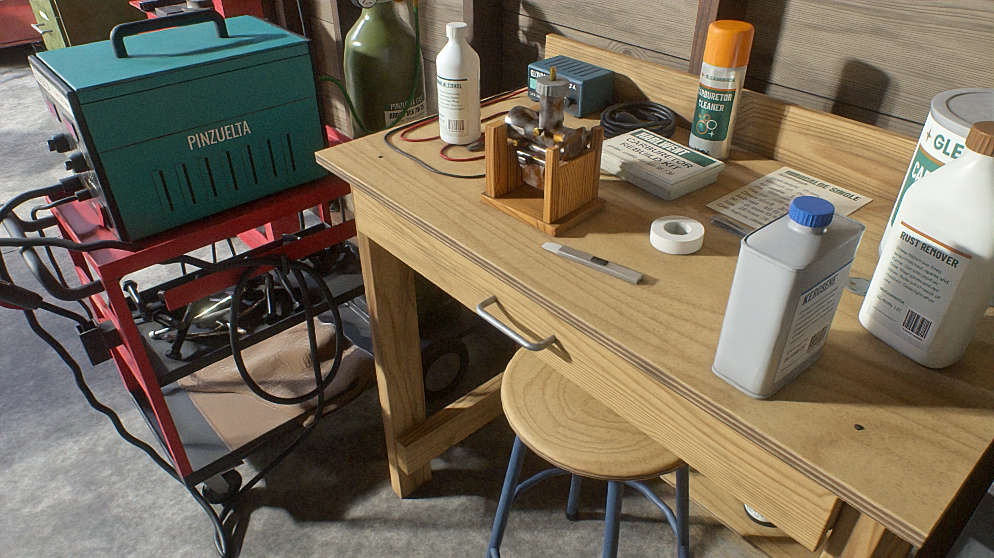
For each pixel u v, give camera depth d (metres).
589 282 0.807
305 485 1.613
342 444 1.716
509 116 0.909
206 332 1.435
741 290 0.612
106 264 1.128
